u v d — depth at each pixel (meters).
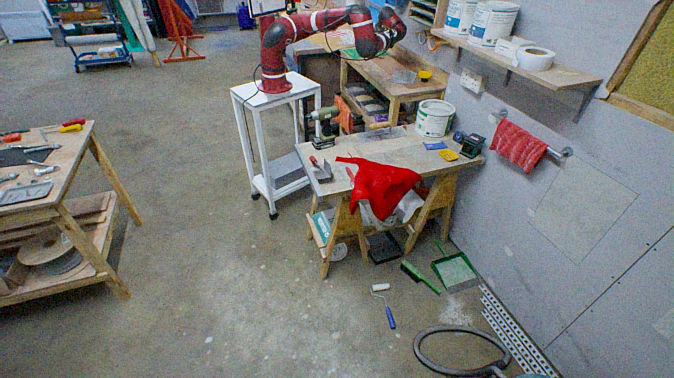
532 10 1.256
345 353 1.576
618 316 1.188
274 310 1.748
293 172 2.221
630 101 1.021
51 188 1.319
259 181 2.275
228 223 2.251
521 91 1.380
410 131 1.826
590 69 1.101
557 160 1.288
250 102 1.721
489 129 1.603
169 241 2.120
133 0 3.971
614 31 1.011
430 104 1.836
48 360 1.540
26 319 1.698
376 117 2.214
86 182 2.592
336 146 1.697
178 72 4.502
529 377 1.149
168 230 2.195
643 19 0.937
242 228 2.215
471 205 1.861
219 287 1.856
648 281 1.069
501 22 1.248
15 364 1.525
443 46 1.918
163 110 3.592
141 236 2.152
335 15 1.546
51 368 1.513
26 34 5.484
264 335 1.642
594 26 1.062
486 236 1.794
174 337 1.630
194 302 1.781
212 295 1.815
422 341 1.624
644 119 0.990
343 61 2.528
